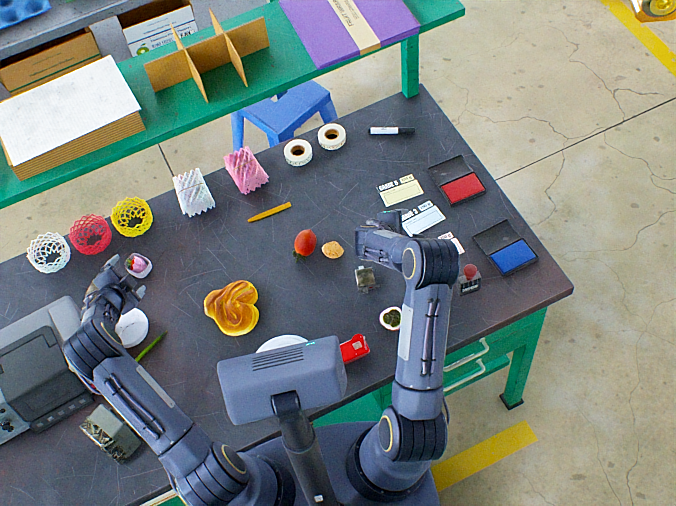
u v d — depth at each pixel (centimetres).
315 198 230.9
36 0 321.6
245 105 186.0
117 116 177.2
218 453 158.0
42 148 174.4
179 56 183.0
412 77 239.8
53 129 176.9
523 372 259.1
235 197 233.5
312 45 188.8
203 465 157.1
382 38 188.0
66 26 317.2
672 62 355.6
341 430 181.6
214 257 223.7
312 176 234.9
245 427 198.0
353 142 240.0
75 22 317.6
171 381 205.9
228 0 377.0
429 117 242.3
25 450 199.9
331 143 237.7
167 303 217.6
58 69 342.7
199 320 214.1
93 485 193.9
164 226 230.5
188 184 230.8
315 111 304.6
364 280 212.6
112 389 155.1
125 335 210.5
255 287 217.7
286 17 196.9
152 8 365.3
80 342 155.5
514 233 219.0
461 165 231.9
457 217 223.5
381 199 228.7
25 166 175.4
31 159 173.5
